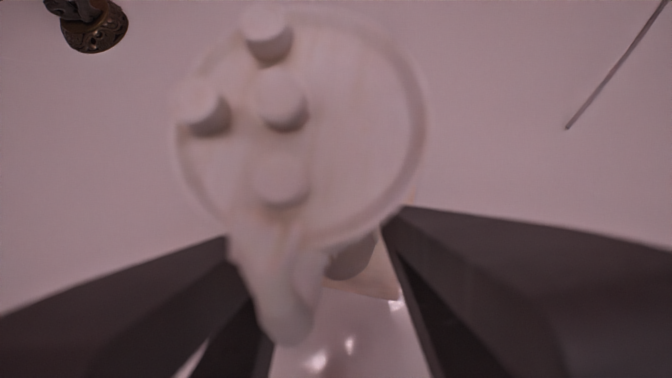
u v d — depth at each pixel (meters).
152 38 0.275
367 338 0.192
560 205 0.211
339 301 0.200
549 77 0.241
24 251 0.222
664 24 0.250
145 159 0.239
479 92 0.241
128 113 0.253
